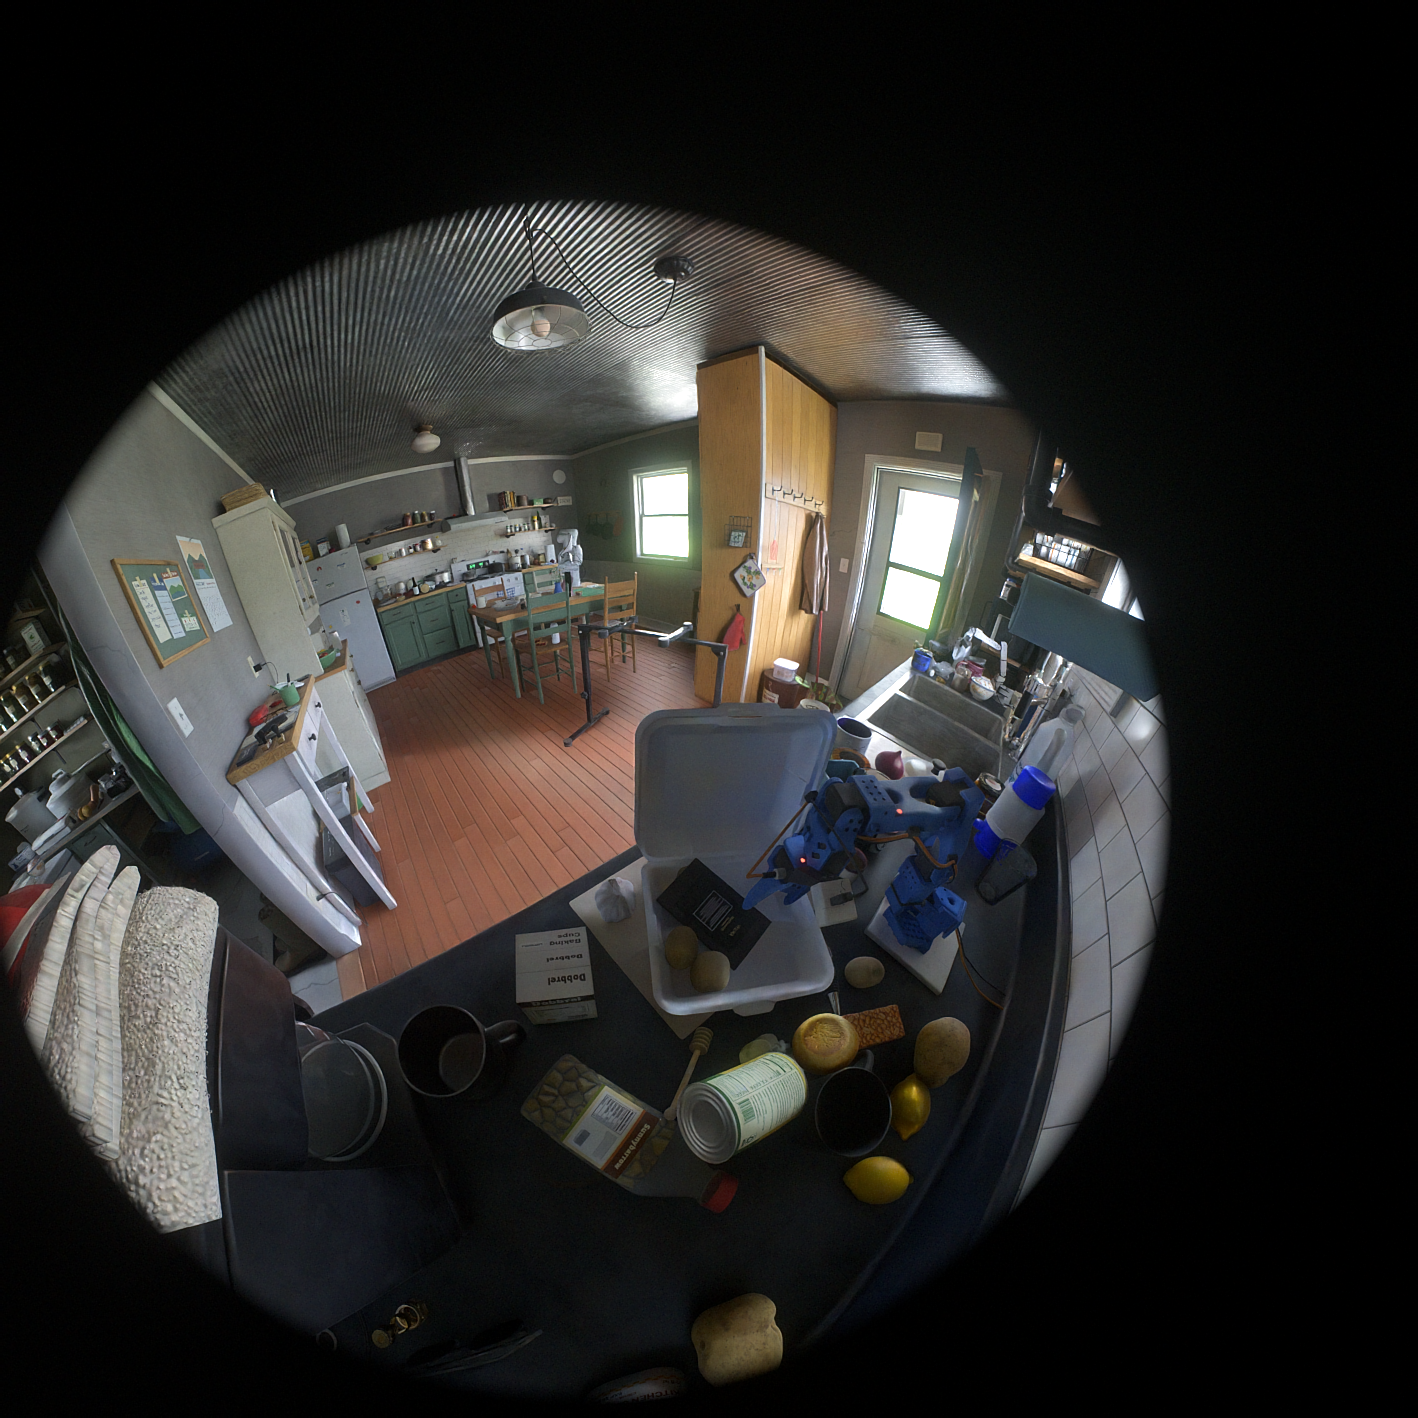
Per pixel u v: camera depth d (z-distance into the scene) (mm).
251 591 1259
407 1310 122
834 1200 173
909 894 330
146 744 567
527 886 1622
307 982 1260
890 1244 118
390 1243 110
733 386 1165
